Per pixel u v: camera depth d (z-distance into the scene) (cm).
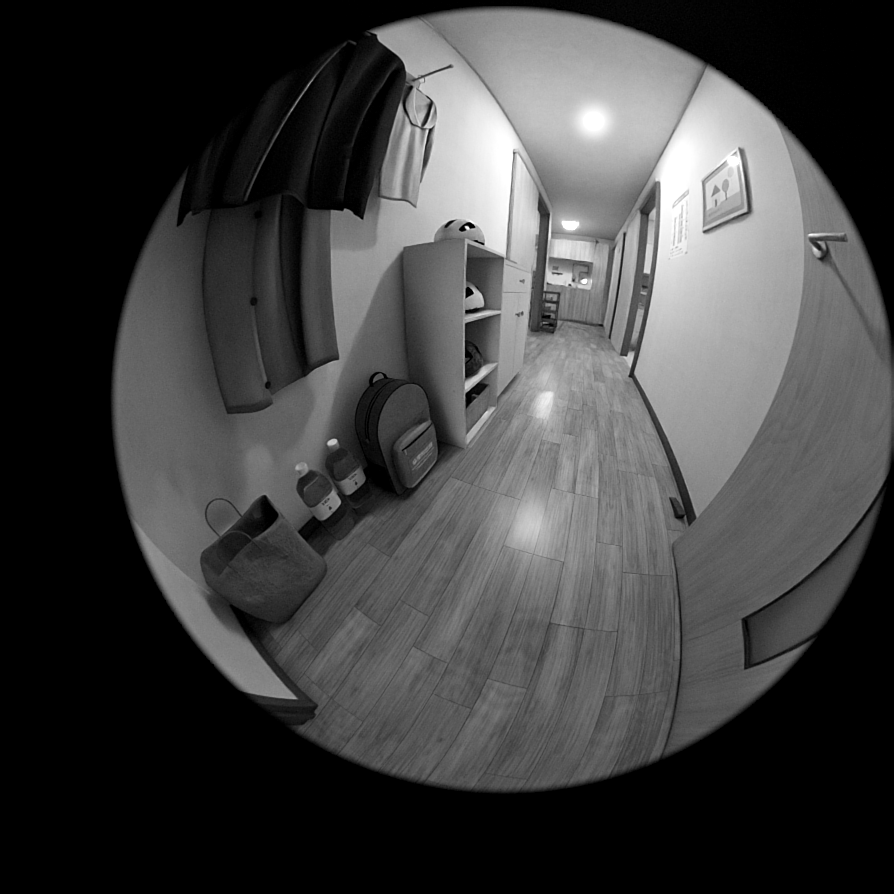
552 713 17.3
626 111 57.5
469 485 88.1
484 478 92.1
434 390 98.3
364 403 65.6
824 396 13.4
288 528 34.7
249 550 22.0
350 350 66.1
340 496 68.6
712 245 67.0
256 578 20.8
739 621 14.7
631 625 37.8
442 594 48.7
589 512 77.8
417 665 28.2
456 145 70.5
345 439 70.5
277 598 23.9
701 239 76.5
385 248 65.9
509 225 162.6
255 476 36.2
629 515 75.1
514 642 37.4
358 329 67.1
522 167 144.1
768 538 20.5
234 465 29.8
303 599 32.3
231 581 13.5
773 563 15.6
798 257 17.5
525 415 139.1
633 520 72.8
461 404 96.5
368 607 39.7
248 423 34.5
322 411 59.4
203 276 12.6
